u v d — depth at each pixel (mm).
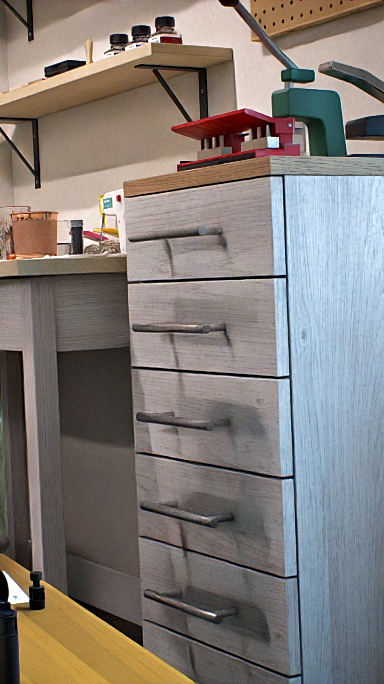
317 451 1484
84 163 2777
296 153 1551
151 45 2185
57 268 1700
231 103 2290
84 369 2835
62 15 2823
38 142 2961
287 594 1465
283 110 1749
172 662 1690
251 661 1543
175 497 1659
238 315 1511
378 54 1949
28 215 2039
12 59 3055
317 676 1489
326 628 1495
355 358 1511
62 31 2827
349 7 1966
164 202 1638
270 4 2137
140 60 2238
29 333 1722
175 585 1672
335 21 2031
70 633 970
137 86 2533
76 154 2806
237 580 1547
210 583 1599
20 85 2768
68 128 2831
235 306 1515
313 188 1473
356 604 1519
